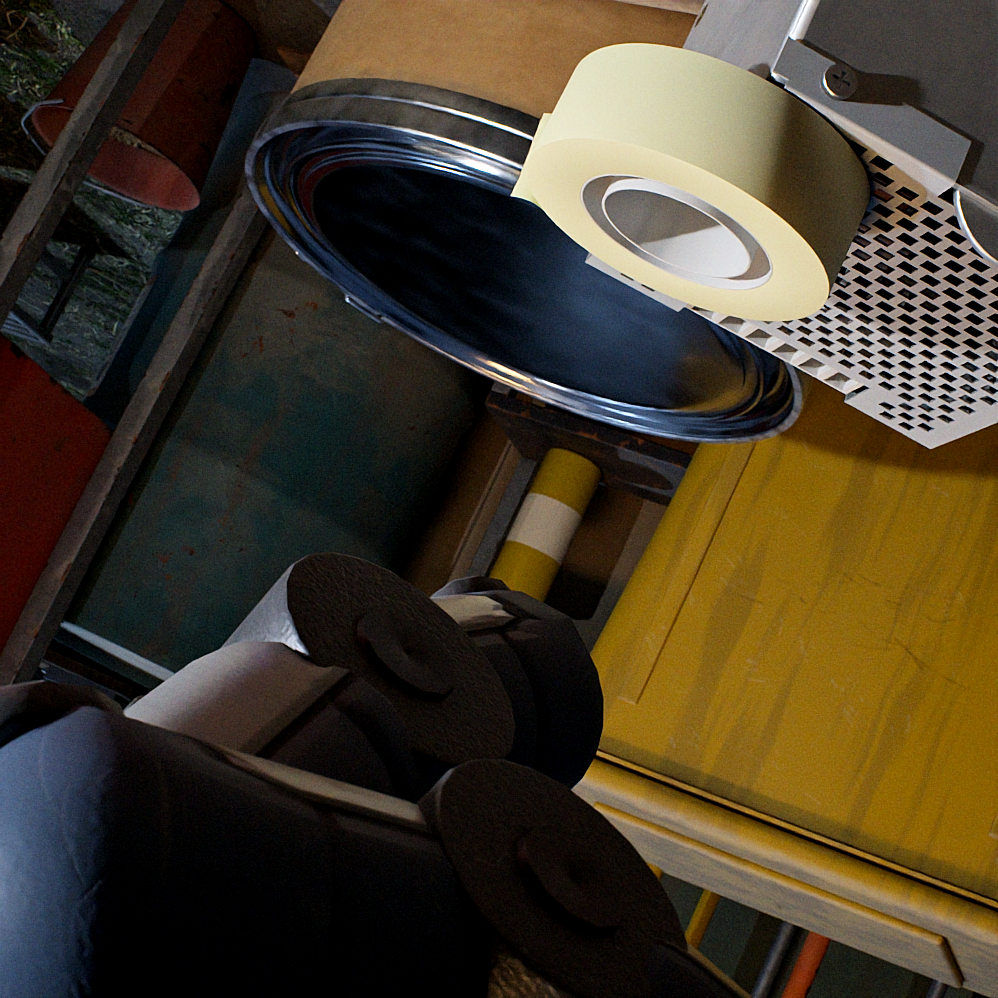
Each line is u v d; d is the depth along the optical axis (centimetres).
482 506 316.2
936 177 29.4
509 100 111.5
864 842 167.5
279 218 137.6
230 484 263.7
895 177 30.0
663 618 181.9
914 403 38.5
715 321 39.6
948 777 167.9
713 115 28.7
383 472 275.6
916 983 297.9
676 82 28.9
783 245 29.6
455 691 12.0
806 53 29.1
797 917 197.2
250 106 292.2
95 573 261.0
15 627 250.4
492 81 112.1
